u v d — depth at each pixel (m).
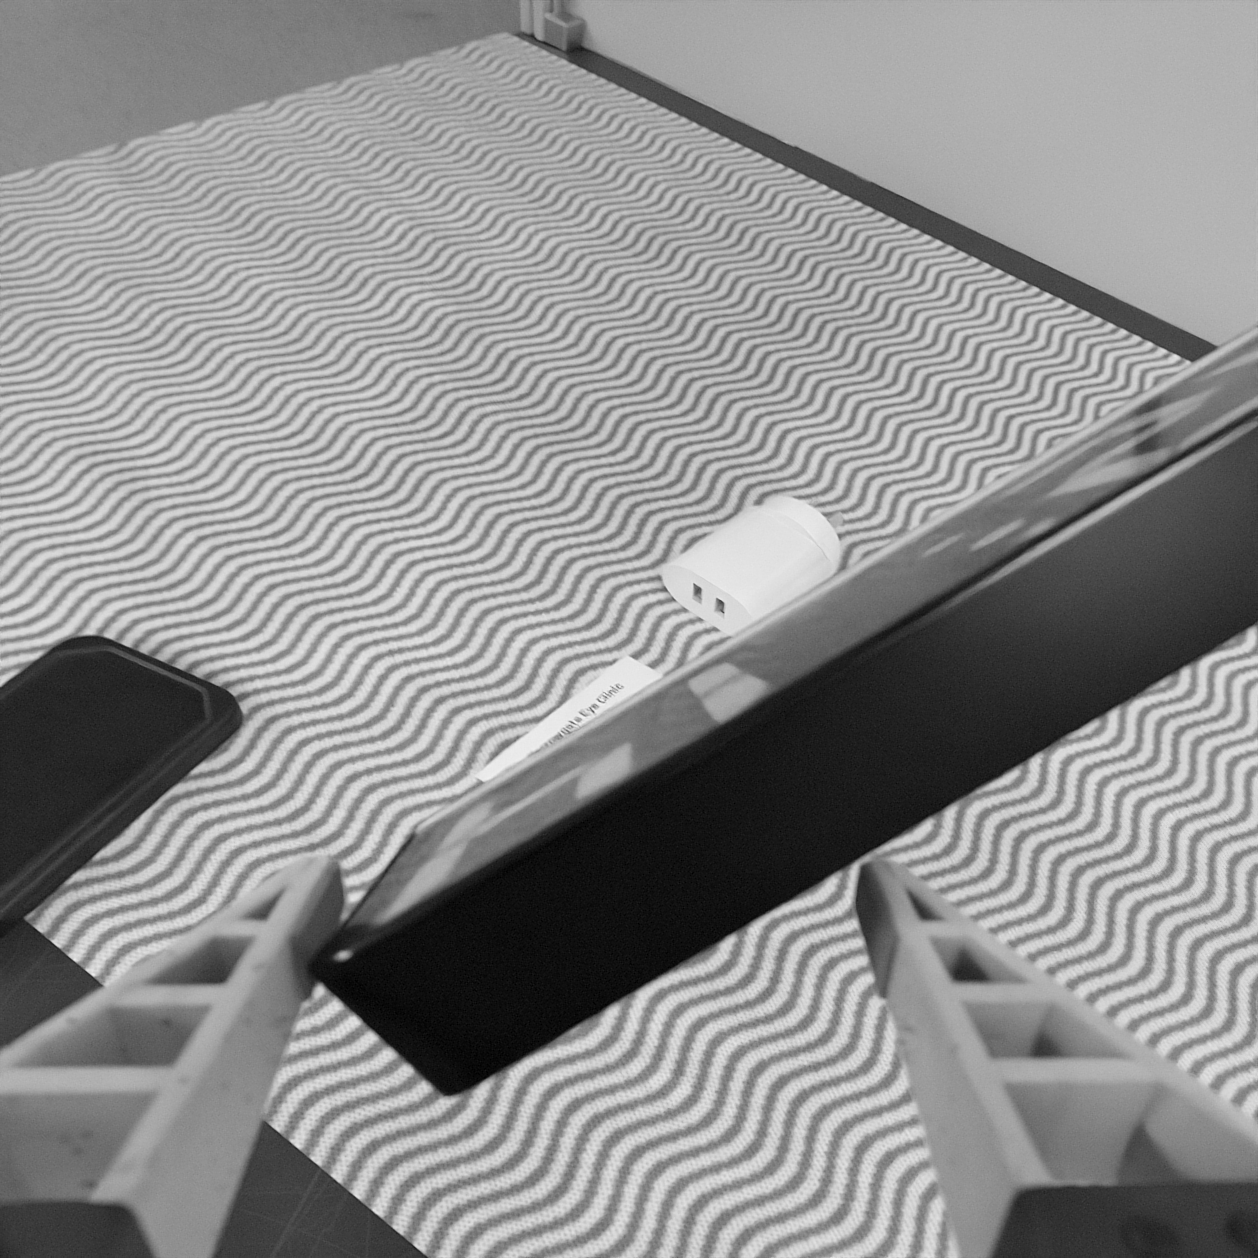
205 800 0.385
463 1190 0.324
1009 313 0.618
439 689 0.424
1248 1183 0.091
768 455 0.524
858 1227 0.332
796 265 0.618
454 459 0.496
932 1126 0.114
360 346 0.531
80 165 0.585
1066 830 0.424
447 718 0.417
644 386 0.541
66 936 0.351
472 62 0.700
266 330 0.529
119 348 0.509
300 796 0.390
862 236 0.643
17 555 0.434
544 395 0.528
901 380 0.570
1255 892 0.419
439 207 0.605
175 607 0.430
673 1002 0.365
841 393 0.558
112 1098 0.097
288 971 0.123
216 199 0.584
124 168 0.589
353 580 0.449
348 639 0.432
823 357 0.573
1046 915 0.401
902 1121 0.352
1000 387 0.578
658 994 0.366
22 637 0.413
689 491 0.503
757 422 0.537
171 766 0.379
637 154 0.663
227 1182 0.105
